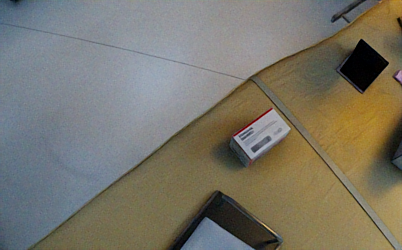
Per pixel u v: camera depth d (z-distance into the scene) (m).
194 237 0.588
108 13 1.835
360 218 0.606
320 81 0.708
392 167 0.639
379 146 0.656
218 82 1.671
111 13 1.835
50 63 1.731
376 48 0.738
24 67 1.728
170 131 1.587
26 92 1.674
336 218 0.608
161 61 1.717
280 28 1.781
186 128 0.681
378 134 0.665
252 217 0.498
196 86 1.665
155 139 1.575
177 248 0.592
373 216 0.604
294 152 0.654
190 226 0.602
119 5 1.854
